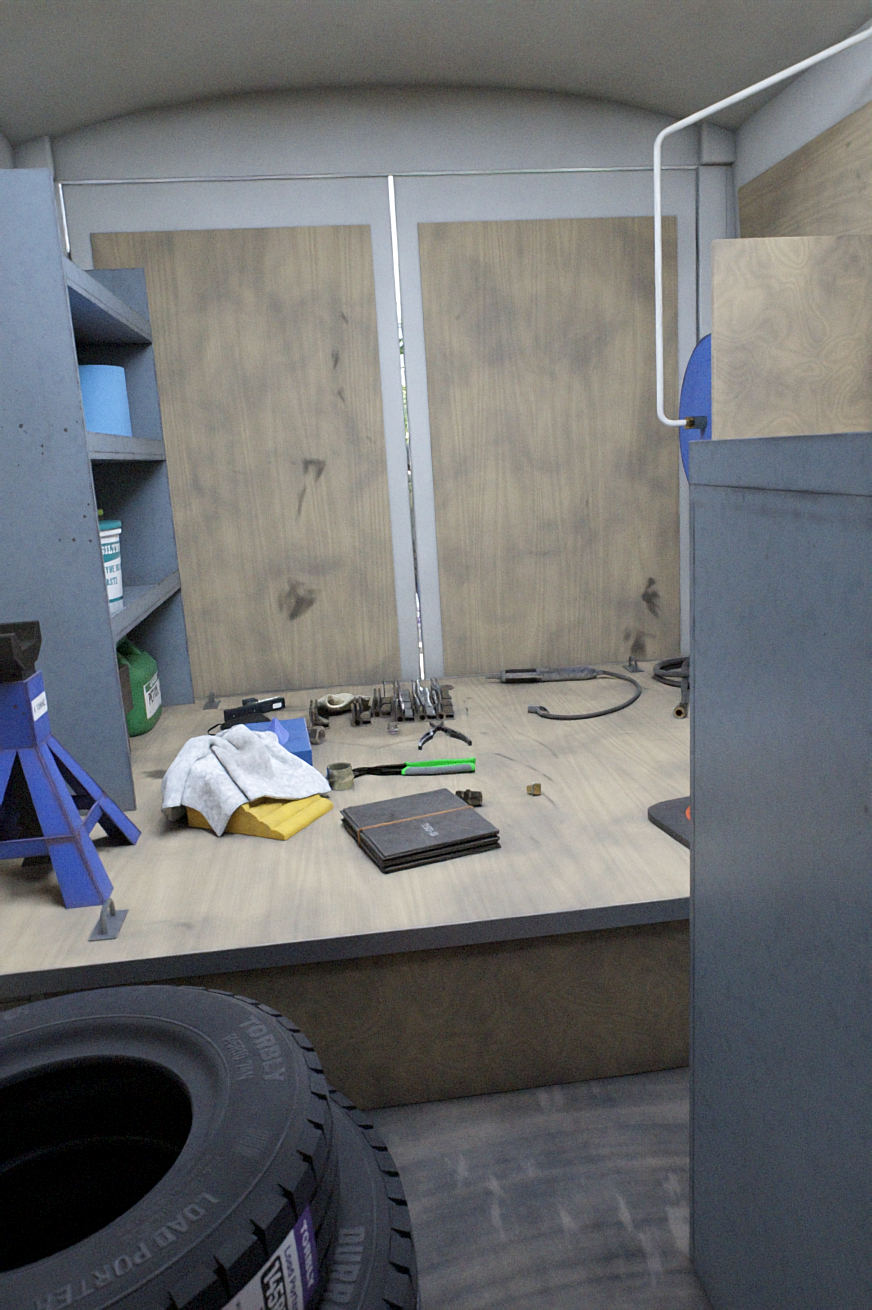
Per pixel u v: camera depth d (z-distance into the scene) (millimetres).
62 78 1972
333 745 2009
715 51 2026
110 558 1899
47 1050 910
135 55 1967
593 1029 1273
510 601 2572
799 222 2114
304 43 2040
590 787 1672
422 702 2154
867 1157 614
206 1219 653
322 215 2317
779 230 2207
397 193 2328
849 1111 632
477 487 2497
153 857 1480
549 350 2447
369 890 1324
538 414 2477
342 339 2379
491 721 2118
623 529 2569
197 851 1493
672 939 1259
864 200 1863
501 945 1230
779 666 682
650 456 2537
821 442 597
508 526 2529
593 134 2350
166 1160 1140
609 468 2530
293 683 2546
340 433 2426
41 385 1525
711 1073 888
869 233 1864
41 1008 952
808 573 628
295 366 2378
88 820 1412
